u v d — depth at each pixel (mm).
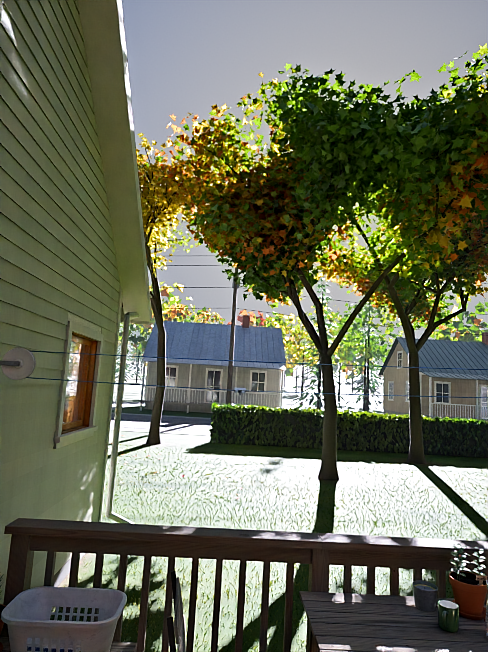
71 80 3325
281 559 2321
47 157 3010
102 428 4752
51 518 3463
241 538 2279
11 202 2569
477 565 2351
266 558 2319
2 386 2596
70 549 2293
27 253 2809
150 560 2300
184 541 2268
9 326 2635
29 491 3049
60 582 3770
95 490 4654
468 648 1806
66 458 3732
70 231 3490
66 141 3303
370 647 1772
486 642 1863
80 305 3846
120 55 3597
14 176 2569
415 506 7083
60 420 3474
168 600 2279
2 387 2596
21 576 2245
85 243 3863
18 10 2515
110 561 4256
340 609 2070
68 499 3839
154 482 7752
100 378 4581
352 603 2136
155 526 2375
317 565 2299
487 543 2413
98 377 4428
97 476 4703
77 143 3523
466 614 2046
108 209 4486
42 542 2293
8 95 2456
